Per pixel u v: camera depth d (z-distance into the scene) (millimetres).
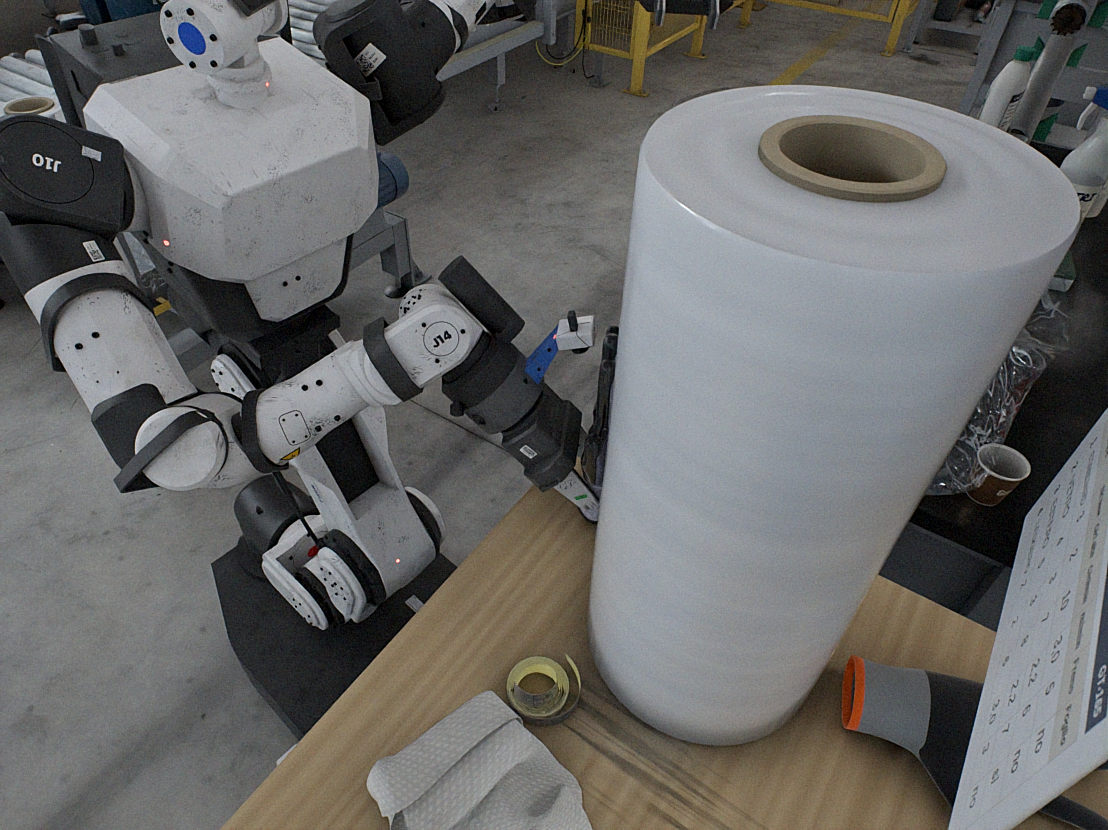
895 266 321
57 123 657
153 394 670
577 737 664
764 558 461
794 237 336
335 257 903
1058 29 1608
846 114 440
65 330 659
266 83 741
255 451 692
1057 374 1071
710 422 409
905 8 4544
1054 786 217
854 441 383
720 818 616
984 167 390
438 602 765
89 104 736
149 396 666
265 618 1554
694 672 573
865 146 423
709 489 441
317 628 1538
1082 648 244
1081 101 2776
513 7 1058
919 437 389
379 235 2472
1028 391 1043
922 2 4587
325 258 891
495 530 833
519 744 606
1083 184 1271
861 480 406
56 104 1586
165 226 731
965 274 316
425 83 909
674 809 621
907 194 360
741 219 348
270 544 1516
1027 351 1105
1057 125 3421
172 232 735
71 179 655
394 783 549
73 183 655
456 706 684
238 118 734
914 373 352
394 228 2521
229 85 721
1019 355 1094
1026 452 955
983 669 715
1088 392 1042
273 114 749
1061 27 1604
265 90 755
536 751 607
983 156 402
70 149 660
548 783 626
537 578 787
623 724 673
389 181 2395
